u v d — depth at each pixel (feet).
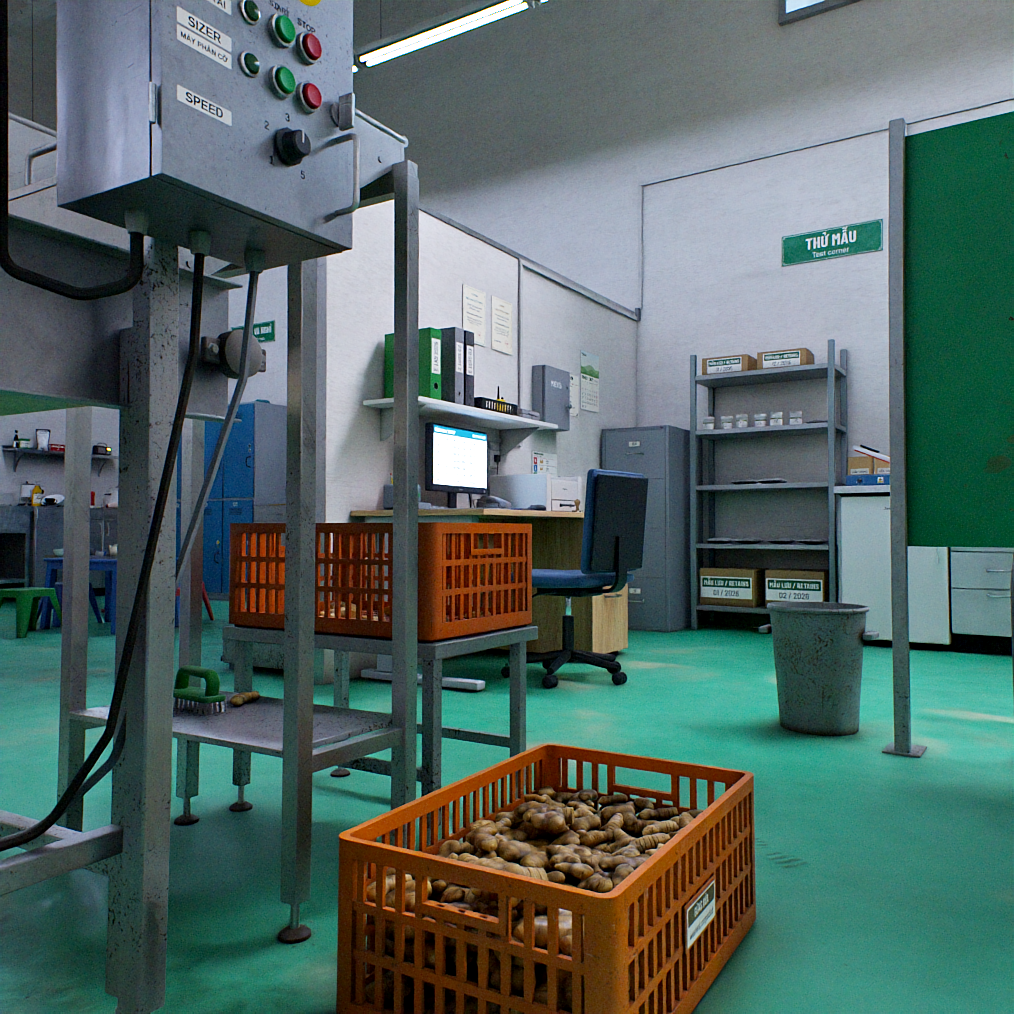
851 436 18.571
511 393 16.400
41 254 3.512
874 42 18.589
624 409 20.588
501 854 4.290
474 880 3.496
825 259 18.945
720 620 19.930
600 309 19.598
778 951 4.523
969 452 8.387
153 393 3.568
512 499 15.101
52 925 4.837
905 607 8.517
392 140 5.563
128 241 4.357
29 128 5.491
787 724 9.477
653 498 18.701
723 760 8.202
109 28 3.094
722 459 20.027
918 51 18.139
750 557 19.627
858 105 18.712
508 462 16.275
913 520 8.623
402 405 5.451
